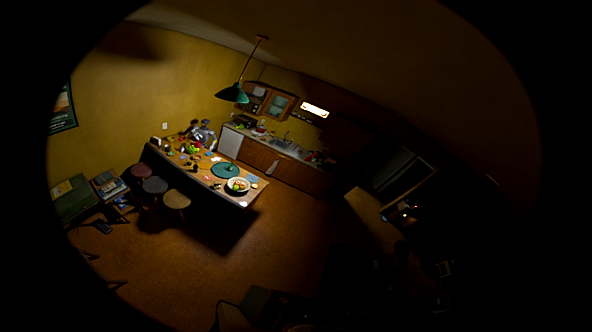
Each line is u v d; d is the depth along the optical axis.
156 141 1.427
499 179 0.711
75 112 0.377
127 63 0.562
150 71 0.836
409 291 0.982
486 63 0.111
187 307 0.574
